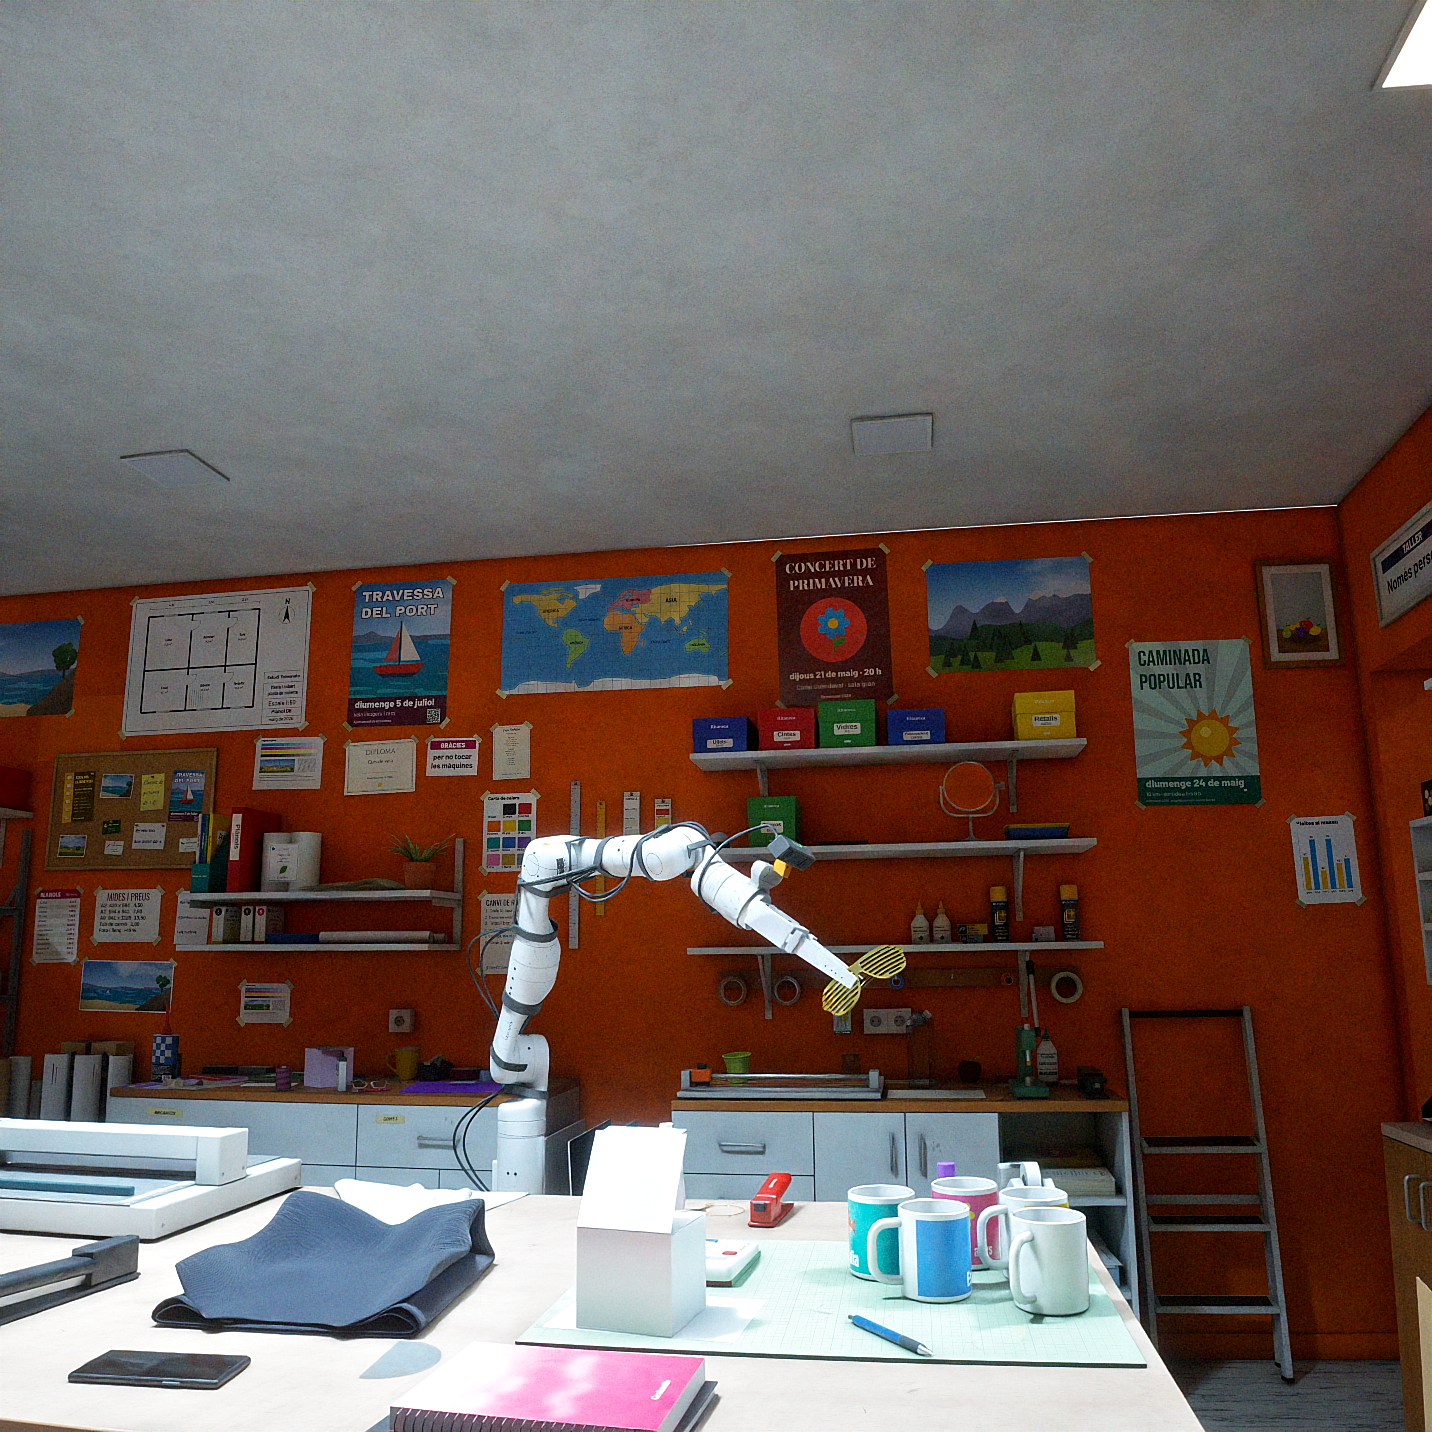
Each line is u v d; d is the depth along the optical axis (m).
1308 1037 3.751
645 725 4.327
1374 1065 3.701
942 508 4.094
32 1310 1.208
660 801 4.249
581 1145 3.619
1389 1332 3.539
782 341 2.954
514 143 2.200
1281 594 4.035
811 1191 3.345
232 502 3.945
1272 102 2.089
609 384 3.169
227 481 3.741
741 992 4.080
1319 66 1.995
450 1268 1.322
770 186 2.341
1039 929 3.900
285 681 4.604
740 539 4.385
